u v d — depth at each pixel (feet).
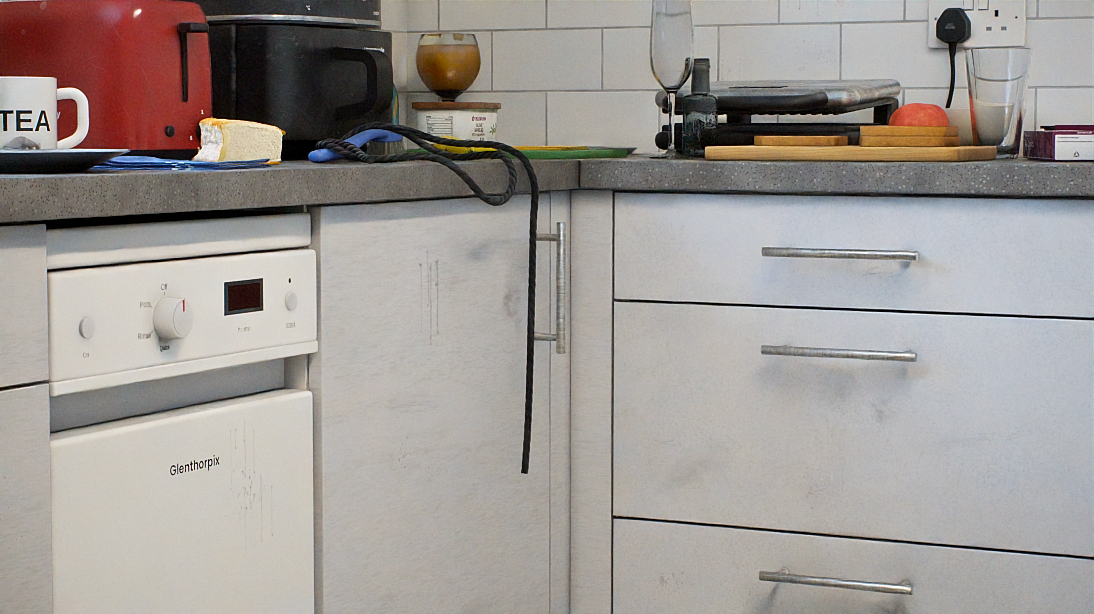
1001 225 8.703
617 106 11.532
